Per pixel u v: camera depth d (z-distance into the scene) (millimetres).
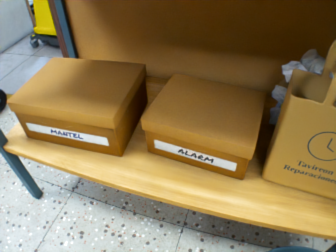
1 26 1668
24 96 590
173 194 529
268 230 723
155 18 713
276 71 700
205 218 767
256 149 609
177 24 705
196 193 529
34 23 1975
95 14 763
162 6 682
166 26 720
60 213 789
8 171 918
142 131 670
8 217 772
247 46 681
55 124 589
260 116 534
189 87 618
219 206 504
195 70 789
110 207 806
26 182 755
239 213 489
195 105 568
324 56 620
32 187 785
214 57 738
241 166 517
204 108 559
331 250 495
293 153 462
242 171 526
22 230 740
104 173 575
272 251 400
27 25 1909
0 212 785
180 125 523
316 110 385
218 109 555
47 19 1555
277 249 401
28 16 1894
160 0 672
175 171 573
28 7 1866
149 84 826
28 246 701
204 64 765
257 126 512
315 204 489
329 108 372
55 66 689
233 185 539
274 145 472
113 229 749
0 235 722
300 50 635
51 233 736
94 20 779
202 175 562
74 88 602
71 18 799
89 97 572
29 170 921
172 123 528
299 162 469
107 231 744
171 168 580
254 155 596
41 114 571
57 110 545
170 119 537
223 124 520
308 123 407
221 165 540
